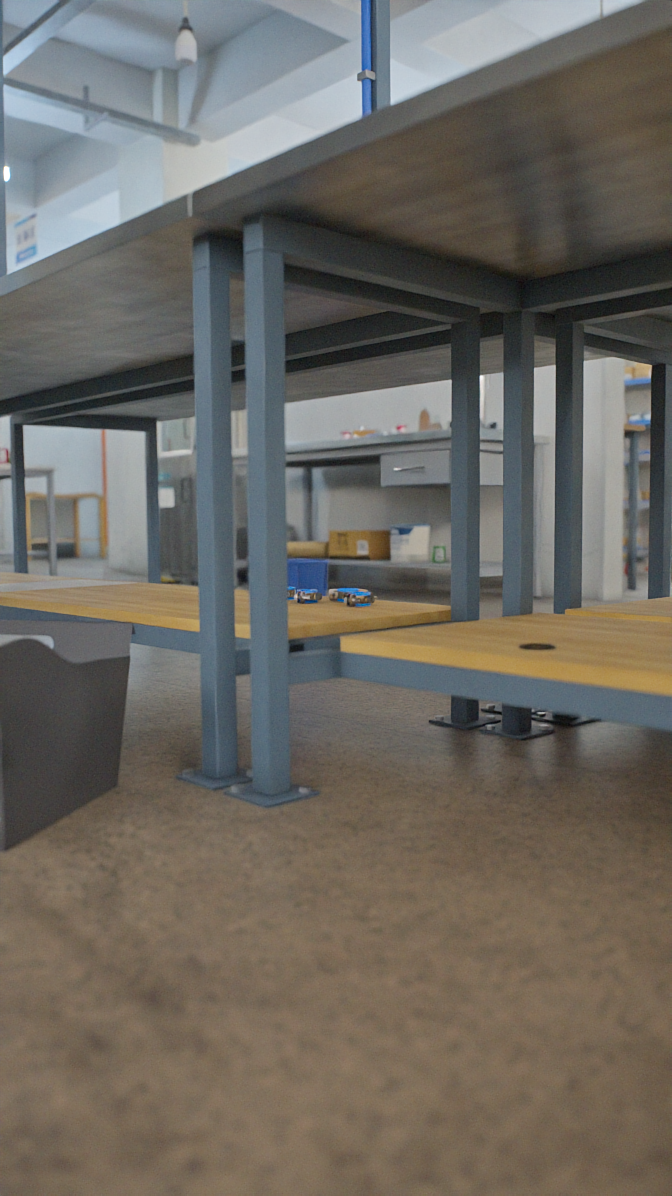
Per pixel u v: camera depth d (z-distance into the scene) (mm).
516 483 1741
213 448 1425
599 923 941
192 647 1736
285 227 1334
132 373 2652
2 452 6240
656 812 1297
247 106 6389
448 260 1564
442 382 5289
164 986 821
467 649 1294
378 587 5706
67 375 2746
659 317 2012
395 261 1485
